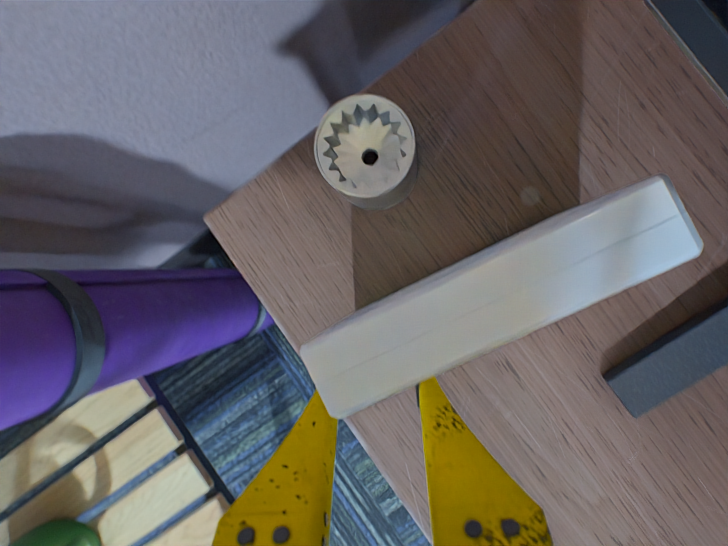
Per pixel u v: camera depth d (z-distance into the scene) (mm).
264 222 274
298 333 272
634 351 250
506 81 257
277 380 853
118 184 491
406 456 265
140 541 888
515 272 140
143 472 886
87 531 623
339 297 269
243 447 862
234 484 868
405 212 264
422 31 628
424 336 144
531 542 116
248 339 859
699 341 232
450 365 144
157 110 427
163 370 879
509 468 258
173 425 632
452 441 143
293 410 850
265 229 274
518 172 256
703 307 246
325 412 158
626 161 250
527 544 116
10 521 650
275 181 273
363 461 835
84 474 635
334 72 574
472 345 142
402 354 145
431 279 253
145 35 345
